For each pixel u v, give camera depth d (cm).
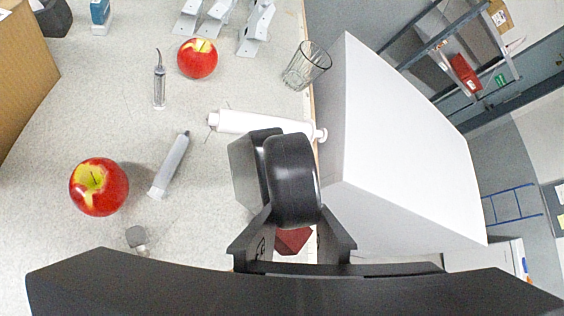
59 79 25.2
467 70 120.7
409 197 52.5
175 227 28.3
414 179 56.9
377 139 53.7
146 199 27.6
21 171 19.4
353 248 5.3
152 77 33.8
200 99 37.1
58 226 20.4
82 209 19.3
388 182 49.8
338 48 70.4
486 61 133.7
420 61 146.9
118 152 27.5
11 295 14.6
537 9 83.2
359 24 124.2
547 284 135.9
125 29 33.8
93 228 22.7
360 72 63.0
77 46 28.0
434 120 83.7
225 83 40.9
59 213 20.9
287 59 52.7
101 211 20.4
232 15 49.5
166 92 34.3
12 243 16.5
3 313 13.4
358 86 58.8
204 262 28.5
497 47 117.4
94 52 29.5
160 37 37.2
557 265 132.5
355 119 51.9
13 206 17.8
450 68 120.5
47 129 22.7
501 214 199.9
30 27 15.7
